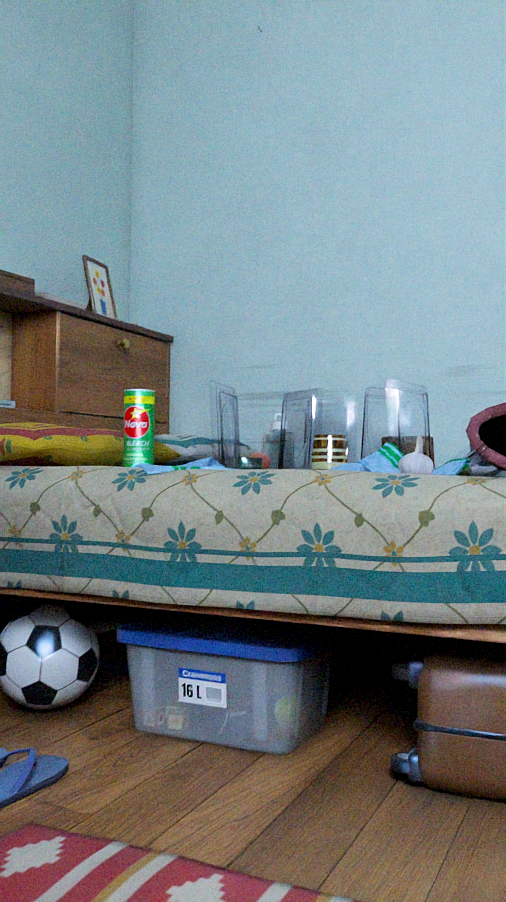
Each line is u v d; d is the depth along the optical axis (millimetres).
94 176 2689
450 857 1092
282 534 1288
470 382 2388
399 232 2486
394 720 1682
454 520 1166
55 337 2244
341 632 1638
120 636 1581
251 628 1631
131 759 1440
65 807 1235
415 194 2468
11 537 1522
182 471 1437
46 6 2462
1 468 1603
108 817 1202
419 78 2471
